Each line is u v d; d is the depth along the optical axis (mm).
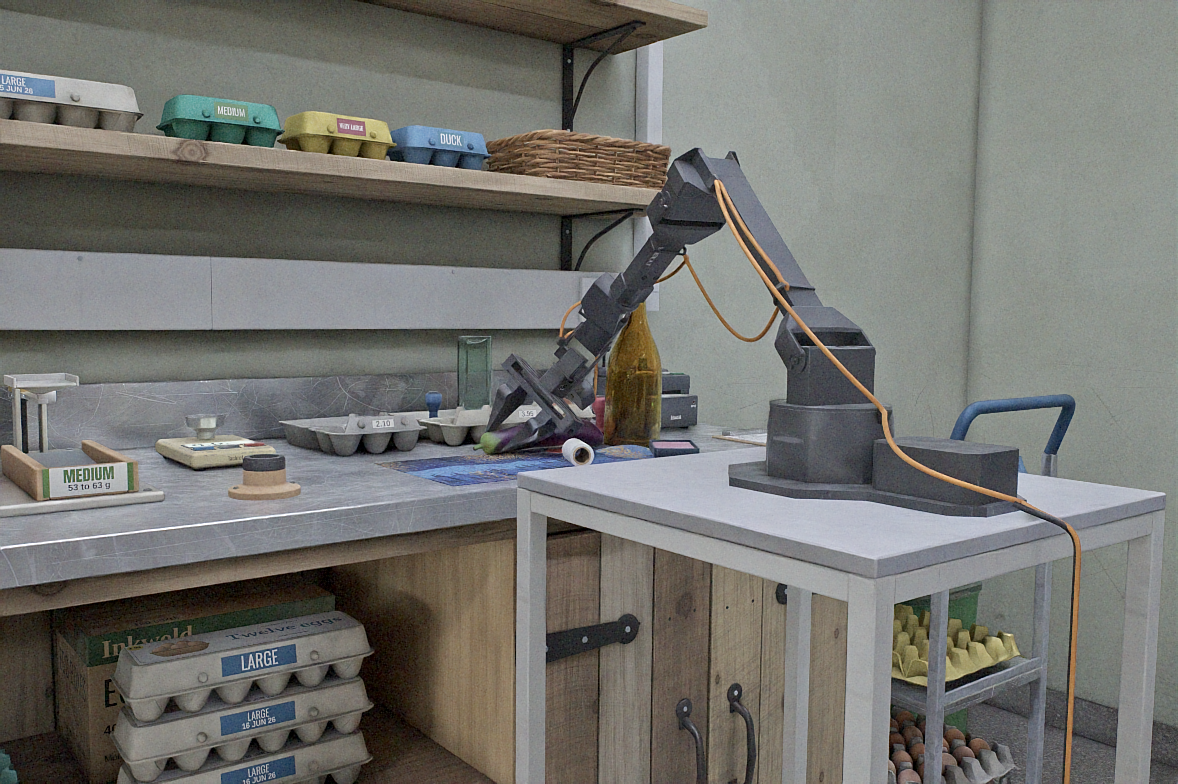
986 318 2878
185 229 1576
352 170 1450
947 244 2823
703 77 2217
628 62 2087
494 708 1345
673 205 1207
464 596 1394
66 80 1286
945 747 1932
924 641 1876
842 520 858
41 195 1452
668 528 906
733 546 843
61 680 1454
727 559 849
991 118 2840
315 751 1290
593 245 2066
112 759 1338
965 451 896
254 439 1647
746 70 2296
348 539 1107
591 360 2084
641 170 1811
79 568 943
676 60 2166
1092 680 2684
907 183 2691
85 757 1345
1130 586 1017
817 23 2430
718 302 2295
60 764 1388
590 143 1733
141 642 1349
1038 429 2771
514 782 1321
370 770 1379
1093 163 2624
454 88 1845
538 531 1089
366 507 1118
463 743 1414
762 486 988
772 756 1598
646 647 1416
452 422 1679
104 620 1377
